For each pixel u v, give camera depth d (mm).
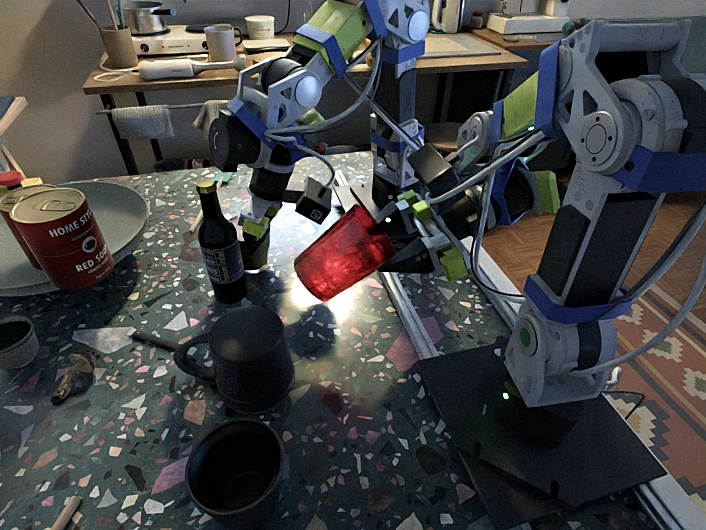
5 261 668
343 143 2525
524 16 2140
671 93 263
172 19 1903
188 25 1830
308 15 2043
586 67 299
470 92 2293
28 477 449
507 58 1770
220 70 1545
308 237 789
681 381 1446
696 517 437
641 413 1349
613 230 333
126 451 472
